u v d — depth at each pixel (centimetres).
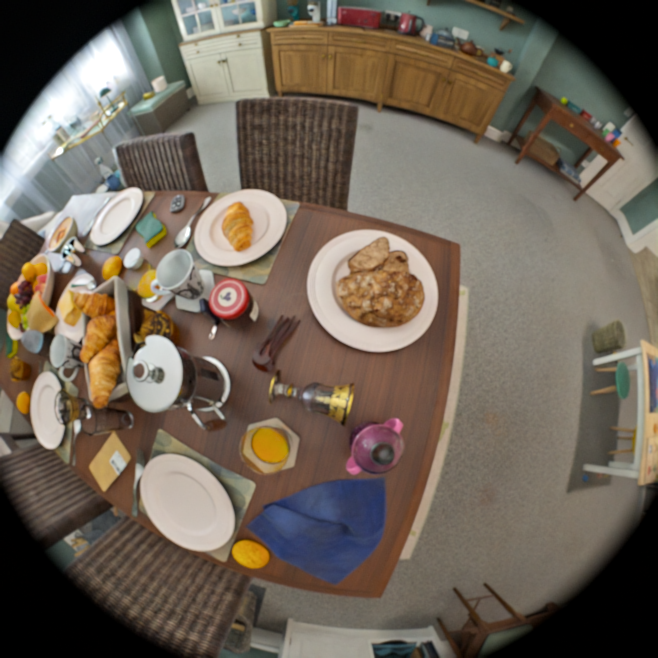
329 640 62.4
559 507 95.6
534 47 85.5
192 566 38.5
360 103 203.5
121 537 34.4
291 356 49.5
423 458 44.1
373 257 50.9
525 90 128.5
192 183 64.8
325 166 74.2
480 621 50.4
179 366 29.1
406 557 92.8
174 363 29.2
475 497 103.7
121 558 28.9
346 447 44.7
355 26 116.9
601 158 143.5
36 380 42.5
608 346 123.4
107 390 33.4
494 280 142.9
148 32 101.9
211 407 44.1
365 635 68.6
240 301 42.7
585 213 182.4
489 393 121.9
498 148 196.5
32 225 88.8
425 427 46.0
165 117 175.0
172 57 150.0
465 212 158.8
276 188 85.8
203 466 41.6
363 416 46.5
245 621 57.3
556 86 110.2
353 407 47.0
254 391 47.2
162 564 34.2
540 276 146.9
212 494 38.6
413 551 94.4
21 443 88.8
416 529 98.7
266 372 48.4
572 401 119.4
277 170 79.2
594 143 113.3
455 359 126.8
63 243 50.0
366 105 202.4
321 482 42.4
